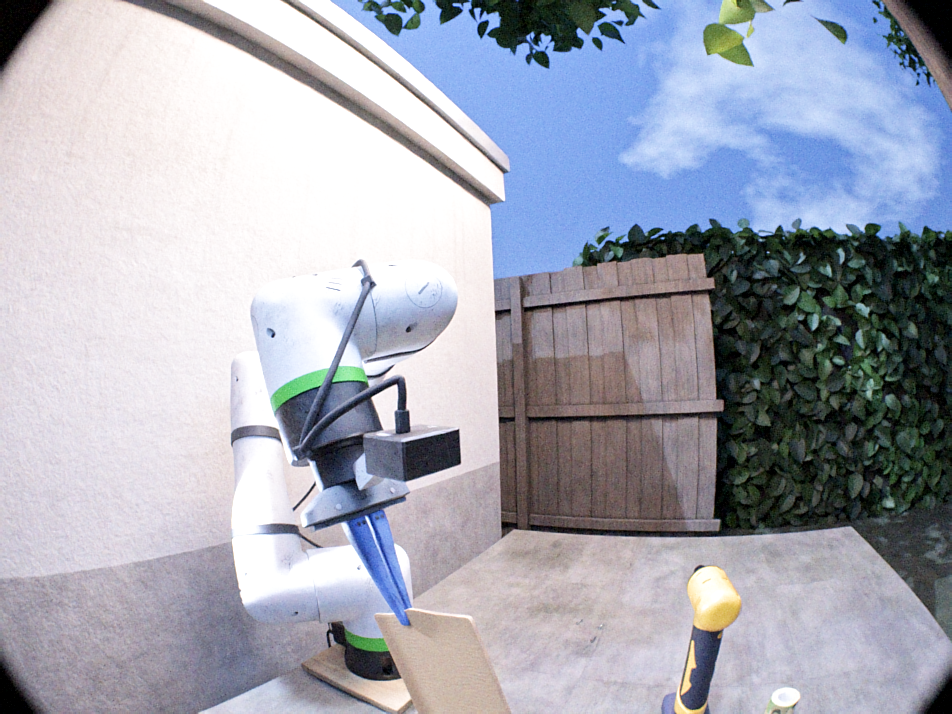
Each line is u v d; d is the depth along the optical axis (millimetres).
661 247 3453
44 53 291
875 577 637
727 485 3179
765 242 3044
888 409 2496
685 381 2501
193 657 658
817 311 2804
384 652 626
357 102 1265
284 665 883
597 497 2750
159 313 724
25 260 423
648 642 710
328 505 346
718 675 537
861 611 537
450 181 1831
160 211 708
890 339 2501
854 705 288
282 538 617
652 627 767
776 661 514
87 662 409
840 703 315
